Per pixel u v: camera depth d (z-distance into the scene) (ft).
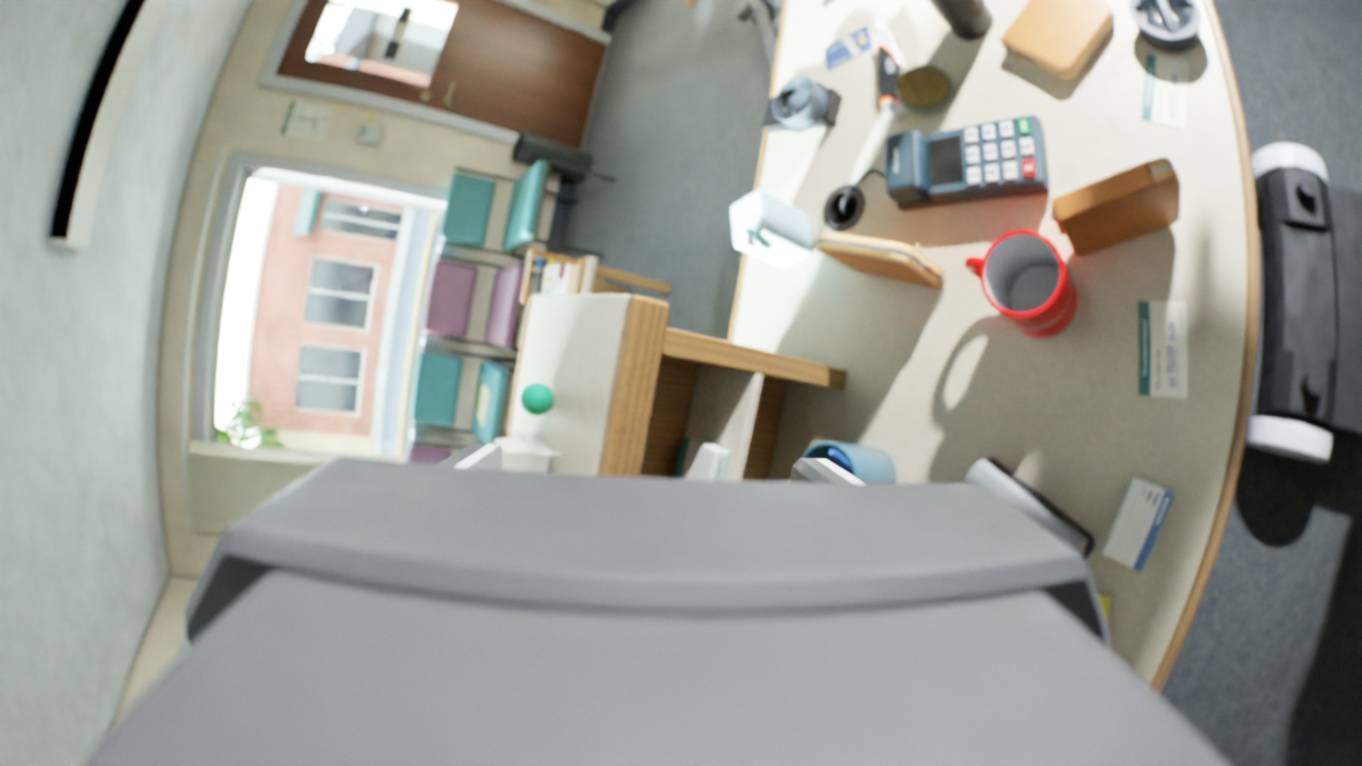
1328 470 1.296
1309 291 1.212
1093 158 1.185
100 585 3.611
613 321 1.374
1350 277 0.946
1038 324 1.229
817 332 2.146
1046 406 1.354
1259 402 1.812
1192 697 1.868
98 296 3.559
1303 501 1.452
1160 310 1.040
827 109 2.041
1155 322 1.055
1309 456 1.256
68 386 3.044
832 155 2.110
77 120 2.040
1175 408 1.001
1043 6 1.169
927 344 1.725
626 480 0.193
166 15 2.850
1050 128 1.299
